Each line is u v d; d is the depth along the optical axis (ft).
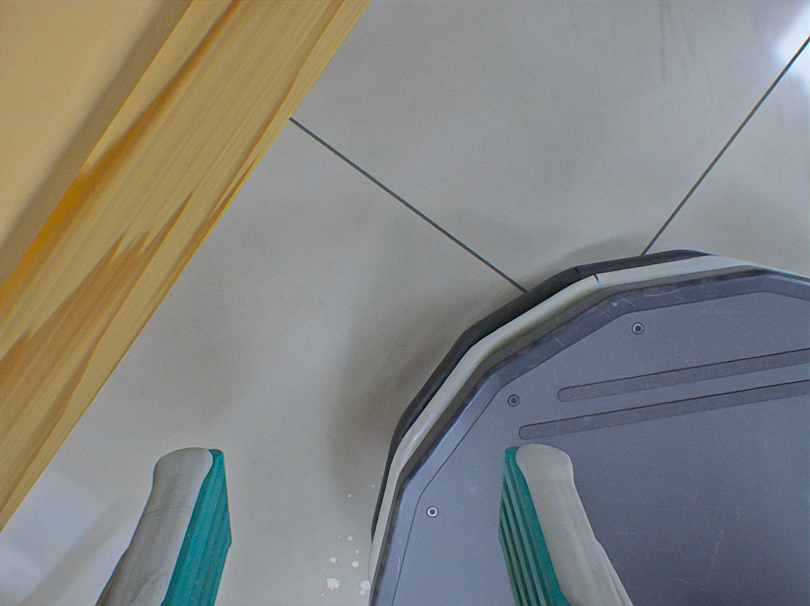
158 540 0.486
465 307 2.757
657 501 1.973
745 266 1.971
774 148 2.693
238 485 2.838
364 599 2.905
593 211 2.715
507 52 2.638
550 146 2.683
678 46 2.642
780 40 2.643
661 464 1.960
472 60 2.640
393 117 2.663
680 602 2.012
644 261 2.415
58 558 2.868
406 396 2.799
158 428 2.805
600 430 1.945
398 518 1.975
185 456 0.556
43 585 2.882
